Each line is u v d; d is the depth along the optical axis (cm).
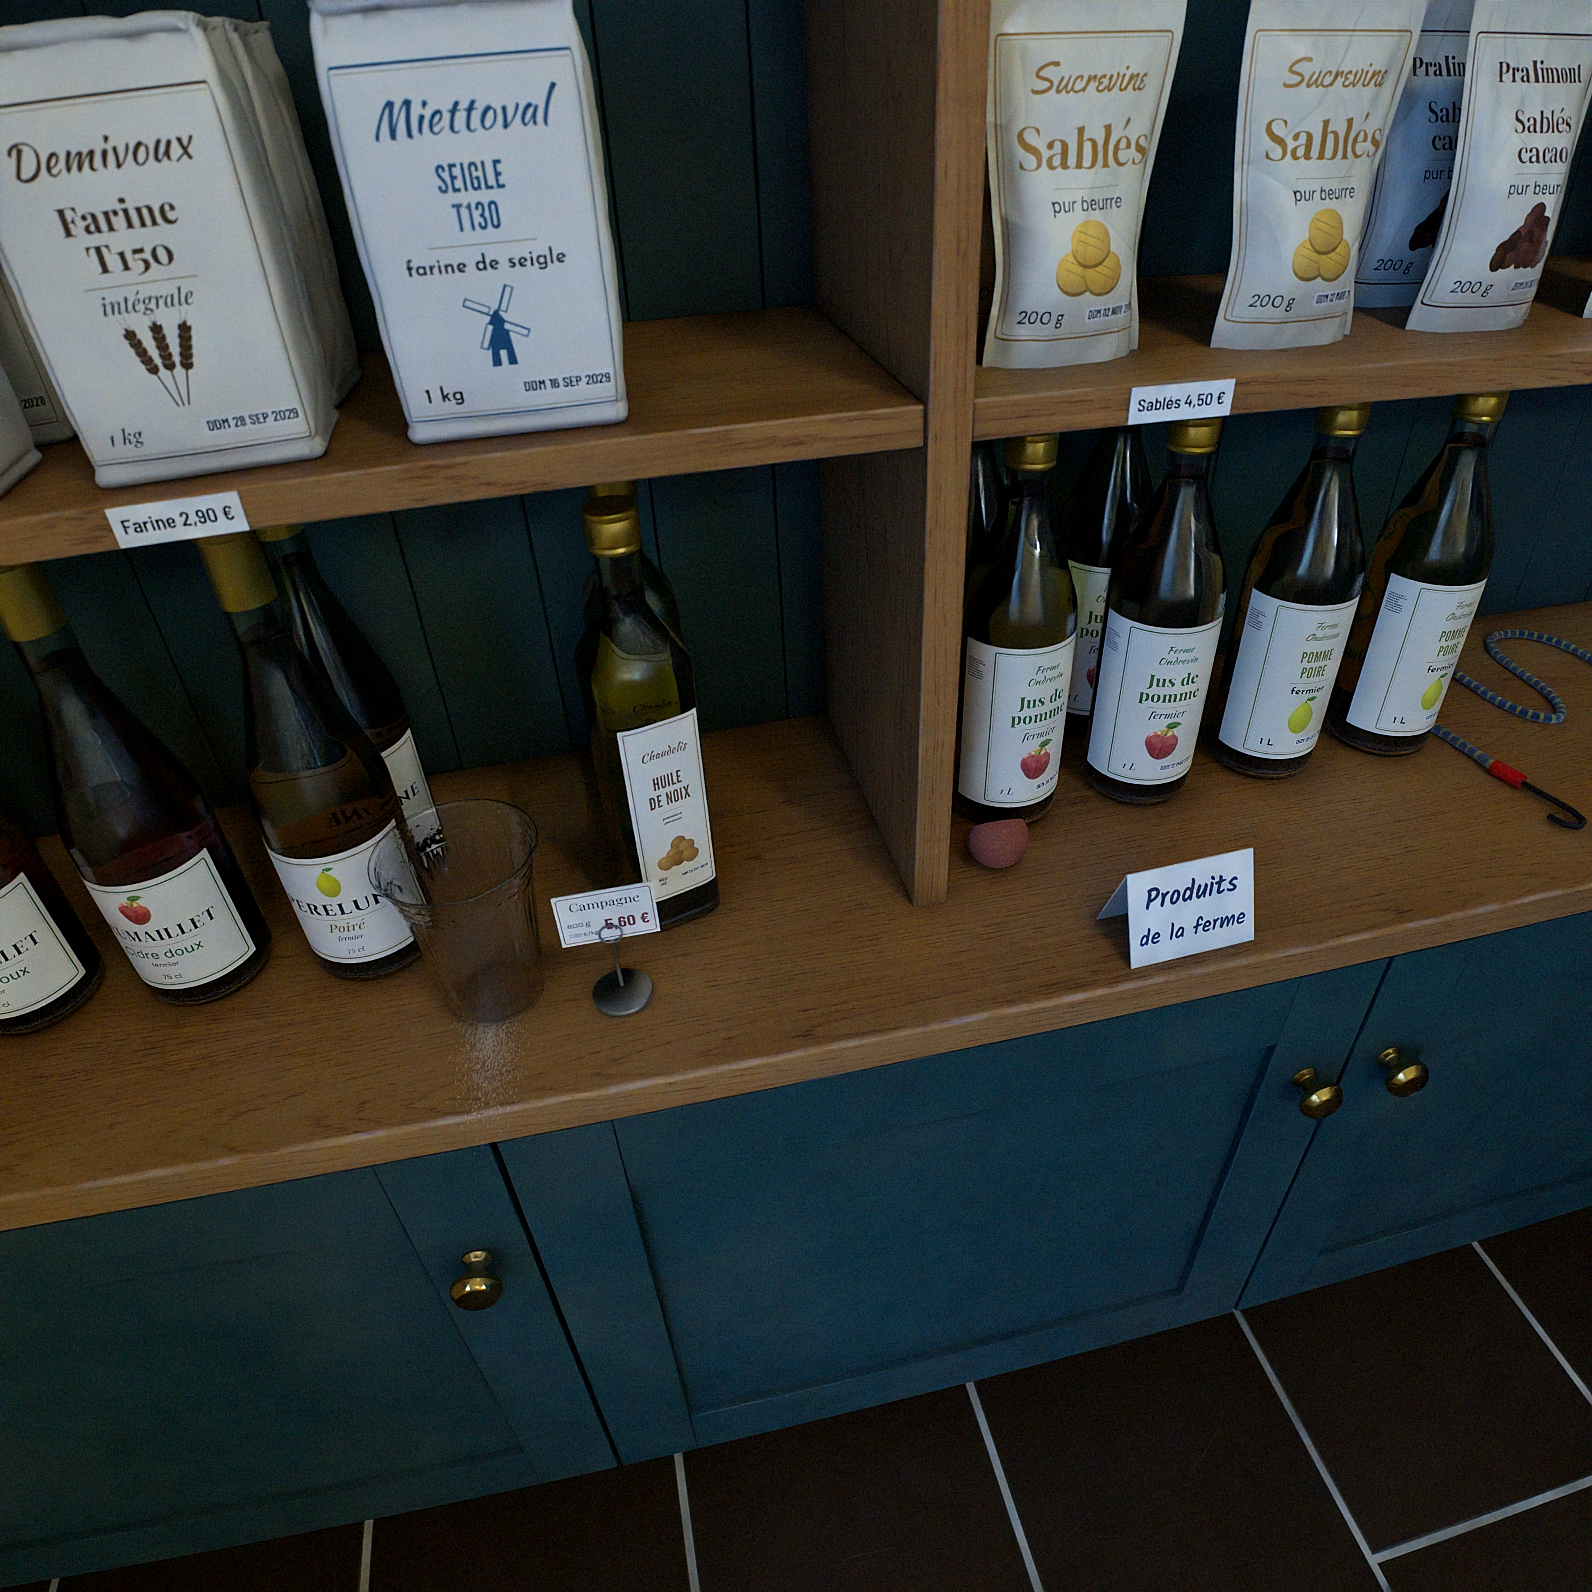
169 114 40.1
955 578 57.6
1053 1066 69.3
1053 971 66.7
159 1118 60.1
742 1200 72.2
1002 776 75.0
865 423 51.8
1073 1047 68.5
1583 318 63.4
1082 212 52.2
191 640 76.2
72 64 38.6
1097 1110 75.1
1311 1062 76.3
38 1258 59.8
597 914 62.3
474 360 48.1
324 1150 58.8
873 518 65.7
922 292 49.6
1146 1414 101.3
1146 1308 95.7
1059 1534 93.3
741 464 51.7
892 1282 83.7
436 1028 65.1
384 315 46.5
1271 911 70.1
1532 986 78.7
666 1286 76.9
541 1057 62.9
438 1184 63.1
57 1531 81.6
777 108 64.2
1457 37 58.5
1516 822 76.3
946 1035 64.4
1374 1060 78.2
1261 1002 70.2
